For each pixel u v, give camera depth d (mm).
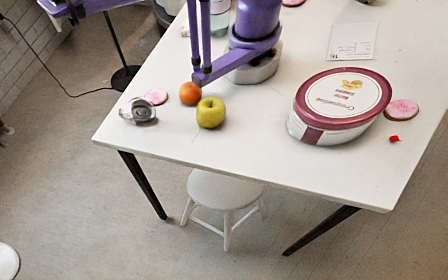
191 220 1406
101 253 1455
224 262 1326
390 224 1229
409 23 634
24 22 1620
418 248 1187
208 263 1339
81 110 1703
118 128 716
